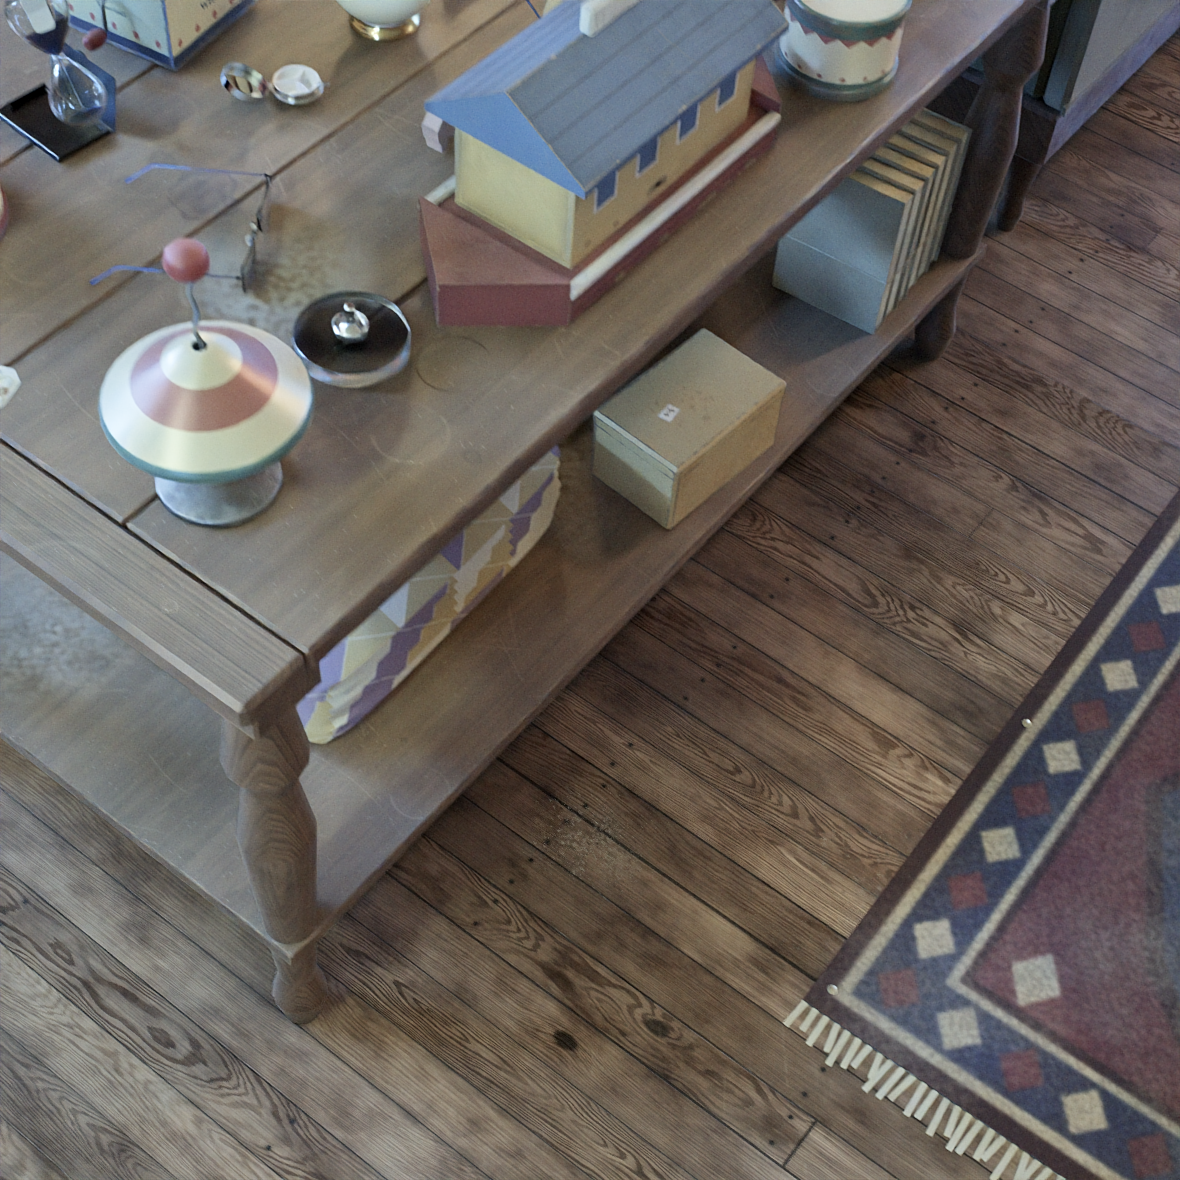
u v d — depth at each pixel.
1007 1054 2.059
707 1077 2.029
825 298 2.452
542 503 2.171
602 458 2.233
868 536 2.502
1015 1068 2.050
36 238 1.661
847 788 2.261
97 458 1.511
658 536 2.222
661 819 2.220
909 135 2.351
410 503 1.501
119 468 1.506
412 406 1.565
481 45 1.862
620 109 1.561
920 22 1.927
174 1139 1.955
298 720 1.610
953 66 1.891
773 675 2.356
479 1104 1.996
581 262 1.630
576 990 2.082
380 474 1.518
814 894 2.171
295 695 1.543
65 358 1.575
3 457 1.506
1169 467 2.608
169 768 1.992
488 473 1.525
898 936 2.139
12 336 1.587
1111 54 2.666
